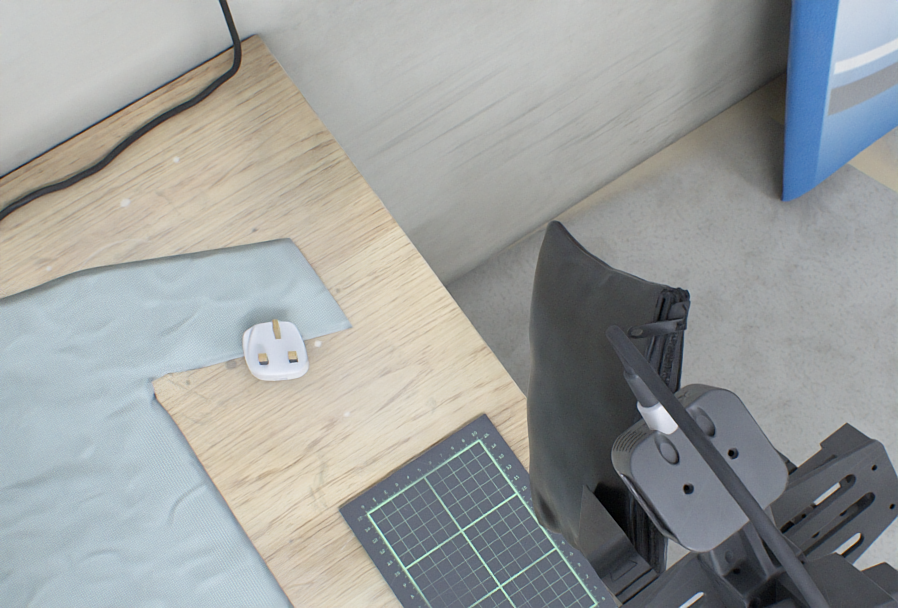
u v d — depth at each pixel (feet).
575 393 2.098
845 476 1.769
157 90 3.700
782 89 6.776
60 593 3.216
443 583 3.226
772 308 6.369
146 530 3.264
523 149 5.613
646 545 2.035
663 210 6.542
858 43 5.522
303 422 3.373
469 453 3.337
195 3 3.512
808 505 1.761
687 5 5.410
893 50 5.763
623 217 6.528
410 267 3.520
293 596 3.224
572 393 2.106
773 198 6.568
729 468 1.316
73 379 3.401
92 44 3.399
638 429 1.572
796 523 1.834
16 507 3.287
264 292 3.482
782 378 6.249
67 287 3.489
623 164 6.501
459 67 4.678
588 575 3.234
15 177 3.604
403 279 3.508
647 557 2.040
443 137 5.060
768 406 6.202
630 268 6.436
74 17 3.276
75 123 3.626
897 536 5.996
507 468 3.324
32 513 3.282
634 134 6.254
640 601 1.778
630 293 1.972
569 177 6.206
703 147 6.662
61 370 3.409
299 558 3.255
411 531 3.269
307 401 3.392
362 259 3.527
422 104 4.740
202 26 3.611
